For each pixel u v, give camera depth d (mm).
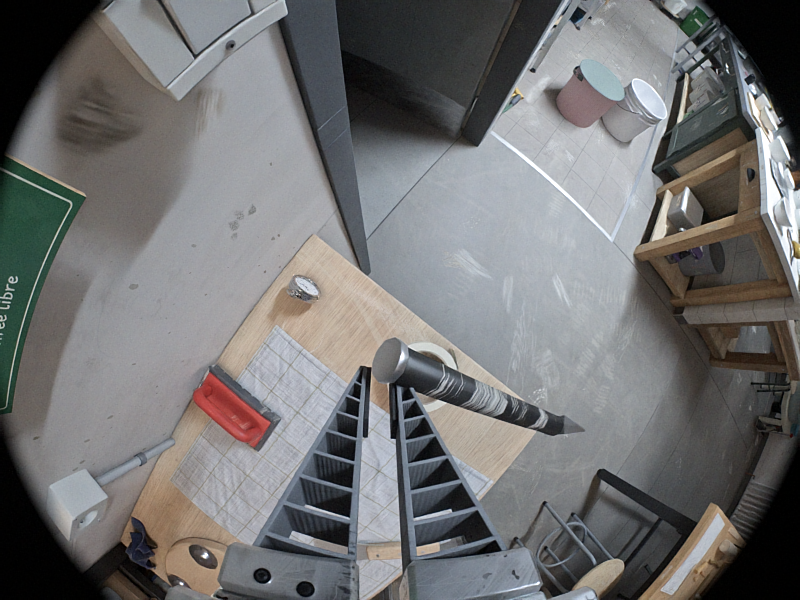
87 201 104
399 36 915
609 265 1413
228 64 130
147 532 375
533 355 1338
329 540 63
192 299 275
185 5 56
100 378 183
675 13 1796
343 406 104
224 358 429
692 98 1425
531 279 1367
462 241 1355
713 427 1416
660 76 1667
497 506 1265
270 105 191
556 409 1326
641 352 1392
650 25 1799
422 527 60
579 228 1413
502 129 1427
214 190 207
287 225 369
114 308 169
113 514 299
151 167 135
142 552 331
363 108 1377
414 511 72
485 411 138
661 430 1370
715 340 1285
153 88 99
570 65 1537
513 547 1248
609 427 1342
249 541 399
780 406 1218
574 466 1310
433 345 431
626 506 1314
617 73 1587
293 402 431
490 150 1408
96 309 150
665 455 1361
